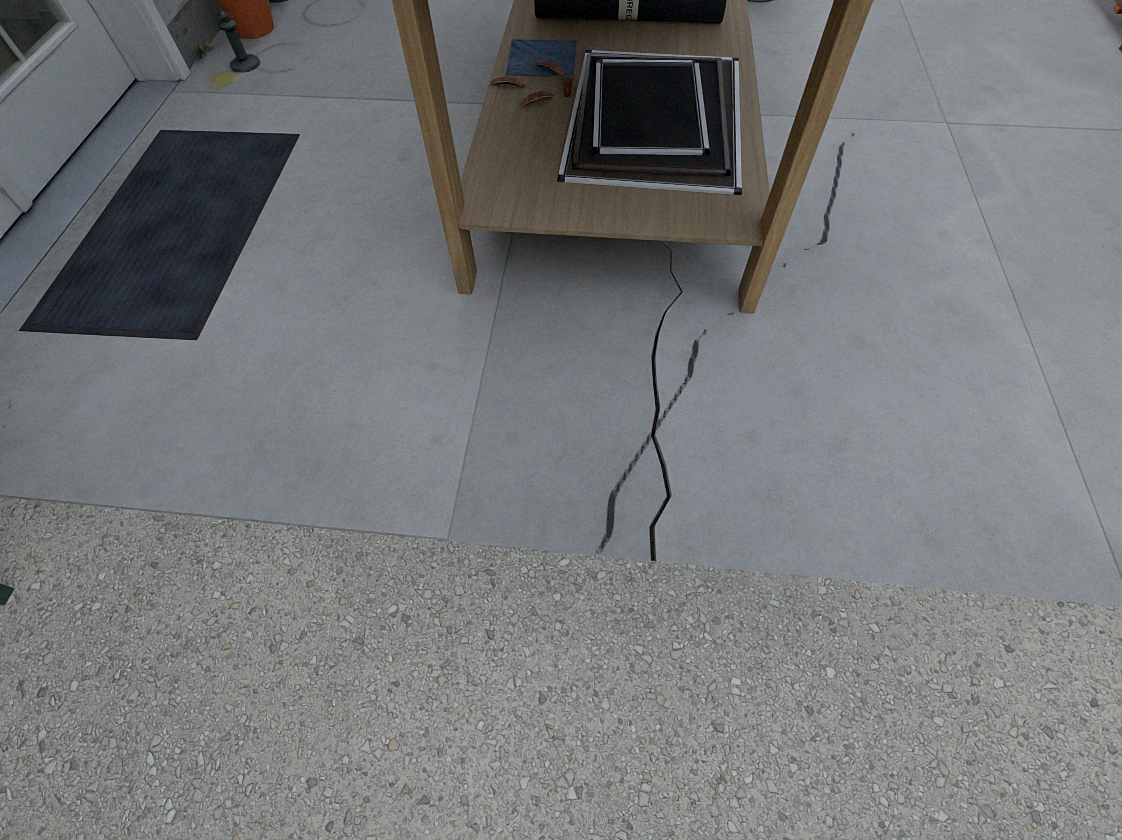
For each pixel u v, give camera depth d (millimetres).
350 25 2457
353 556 1280
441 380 1516
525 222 1469
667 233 1438
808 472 1359
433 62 1185
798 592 1220
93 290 1700
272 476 1385
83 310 1663
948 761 1060
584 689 1134
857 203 1825
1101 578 1220
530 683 1142
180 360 1568
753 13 2434
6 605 1242
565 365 1531
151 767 1083
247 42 2405
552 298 1652
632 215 1474
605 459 1388
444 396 1490
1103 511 1295
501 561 1267
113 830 1035
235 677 1159
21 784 1074
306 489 1365
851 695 1118
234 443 1433
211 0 2404
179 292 1690
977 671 1135
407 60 1135
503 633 1191
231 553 1290
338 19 2485
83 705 1139
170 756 1091
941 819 1016
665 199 1502
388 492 1357
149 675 1165
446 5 2526
